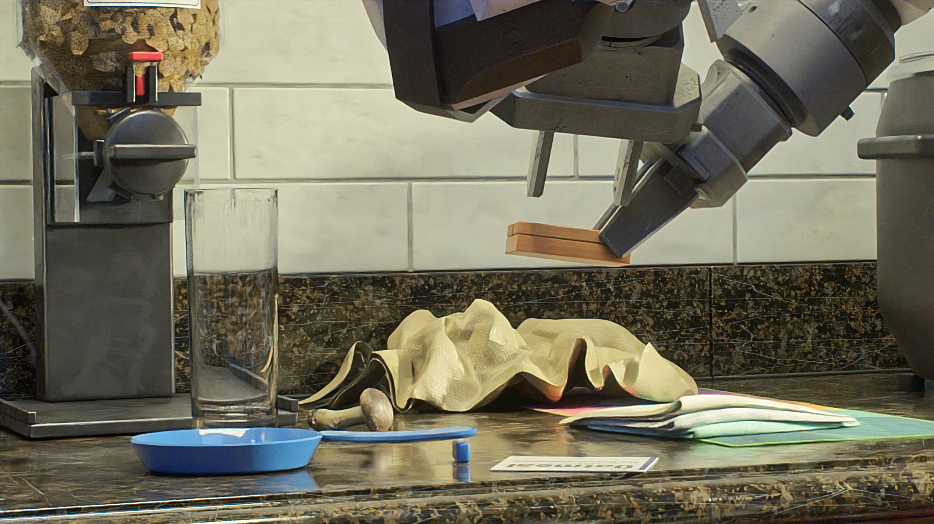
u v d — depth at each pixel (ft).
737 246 6.648
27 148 5.877
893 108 5.888
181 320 5.989
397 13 3.050
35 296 5.682
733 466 4.360
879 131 5.967
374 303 6.187
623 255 4.435
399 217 6.258
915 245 5.757
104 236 5.638
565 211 6.441
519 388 5.819
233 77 6.077
